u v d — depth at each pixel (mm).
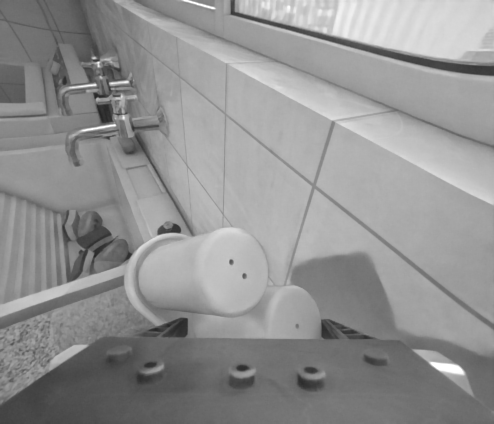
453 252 128
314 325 157
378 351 72
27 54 1315
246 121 263
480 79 153
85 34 1354
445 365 90
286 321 145
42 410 55
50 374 66
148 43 490
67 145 482
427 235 137
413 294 154
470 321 131
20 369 381
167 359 72
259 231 304
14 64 1206
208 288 122
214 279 125
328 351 76
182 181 556
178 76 398
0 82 1180
